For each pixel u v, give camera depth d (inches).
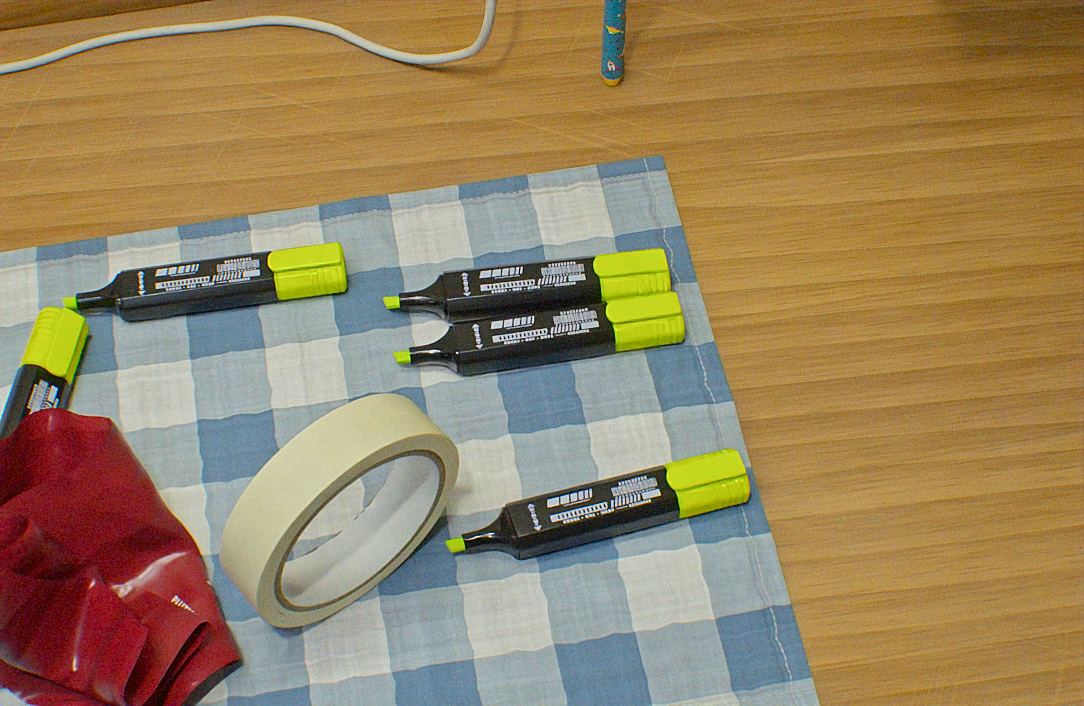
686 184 35.14
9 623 27.57
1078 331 33.27
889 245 34.34
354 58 36.92
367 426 27.66
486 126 35.93
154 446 31.86
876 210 34.80
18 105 36.26
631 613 30.12
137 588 29.69
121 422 32.12
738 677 29.49
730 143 35.70
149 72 36.73
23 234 34.48
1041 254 34.23
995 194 35.02
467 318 33.04
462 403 32.34
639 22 37.47
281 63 36.85
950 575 30.55
